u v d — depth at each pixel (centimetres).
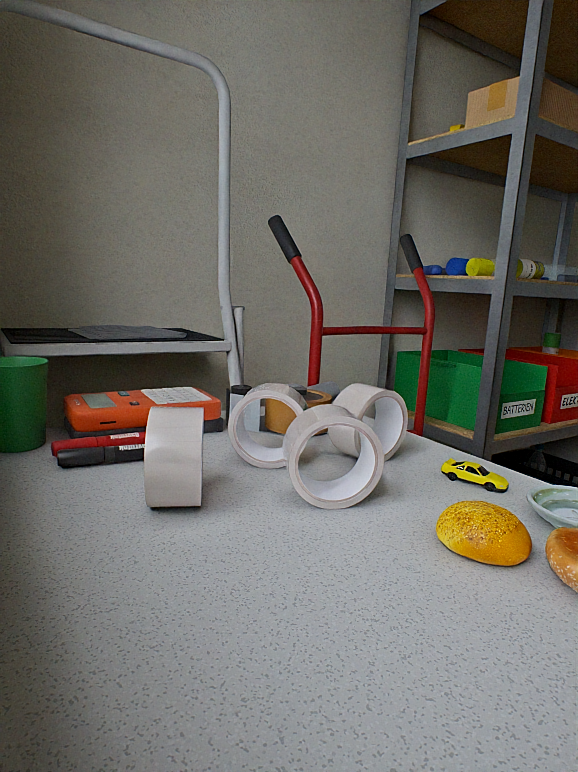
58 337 88.0
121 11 100.3
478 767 23.1
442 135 130.0
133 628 30.9
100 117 101.8
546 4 106.4
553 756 23.8
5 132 93.7
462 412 135.3
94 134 101.8
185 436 43.9
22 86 93.8
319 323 103.3
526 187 114.4
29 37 92.9
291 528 44.7
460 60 151.8
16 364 63.2
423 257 159.0
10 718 24.2
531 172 162.0
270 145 123.3
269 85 120.2
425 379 124.3
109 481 52.7
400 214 143.4
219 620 32.1
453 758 23.4
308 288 103.5
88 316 107.8
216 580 36.3
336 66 129.1
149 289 113.8
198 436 44.1
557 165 151.8
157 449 43.1
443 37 146.5
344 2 126.9
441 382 140.7
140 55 103.7
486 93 123.8
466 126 128.9
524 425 137.4
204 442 67.0
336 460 62.9
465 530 40.7
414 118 146.4
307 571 38.1
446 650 30.5
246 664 28.5
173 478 43.3
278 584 36.3
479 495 54.4
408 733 24.6
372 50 134.1
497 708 26.4
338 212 138.0
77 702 25.4
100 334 92.2
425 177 153.1
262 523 45.3
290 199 129.1
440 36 145.8
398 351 154.3
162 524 44.1
